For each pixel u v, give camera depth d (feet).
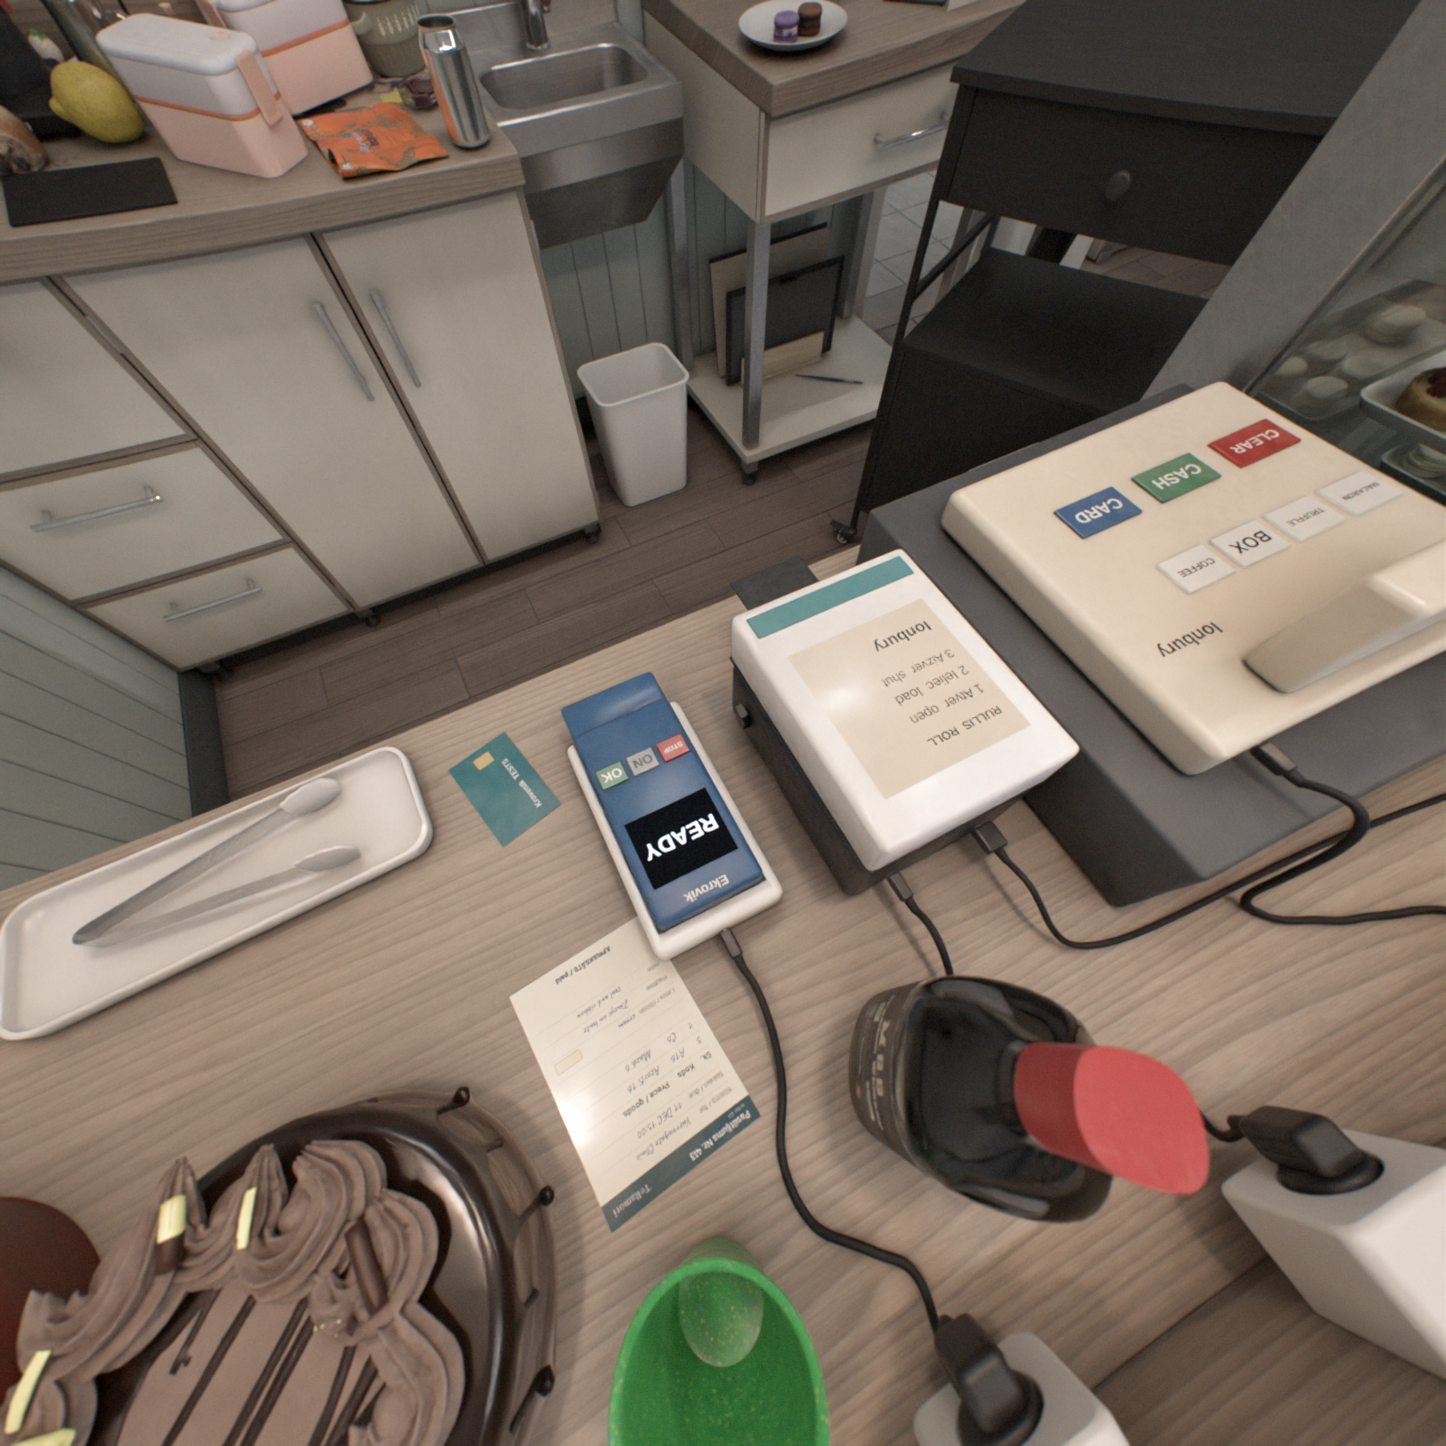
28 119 3.165
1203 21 3.075
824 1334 1.051
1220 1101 1.195
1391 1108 1.192
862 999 1.290
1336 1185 0.912
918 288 3.934
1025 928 1.349
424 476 4.497
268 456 3.939
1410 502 1.353
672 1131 1.186
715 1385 0.983
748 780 1.535
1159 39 3.027
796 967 1.323
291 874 1.394
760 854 1.347
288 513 4.275
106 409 3.449
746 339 5.030
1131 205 3.057
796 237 5.781
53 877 1.467
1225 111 2.710
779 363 6.356
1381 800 1.469
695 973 1.323
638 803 1.349
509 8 4.190
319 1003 1.315
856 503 5.392
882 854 1.050
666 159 4.285
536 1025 1.281
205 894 1.421
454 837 1.484
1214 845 1.129
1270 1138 0.975
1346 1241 0.844
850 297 6.734
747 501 6.177
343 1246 0.891
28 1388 0.839
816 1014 1.278
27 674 3.630
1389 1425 0.797
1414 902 1.362
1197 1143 0.560
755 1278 0.824
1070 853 1.425
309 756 4.930
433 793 1.541
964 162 3.288
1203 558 1.295
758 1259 1.096
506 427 4.481
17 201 2.942
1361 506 1.345
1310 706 1.134
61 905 1.422
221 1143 1.205
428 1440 0.816
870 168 4.230
